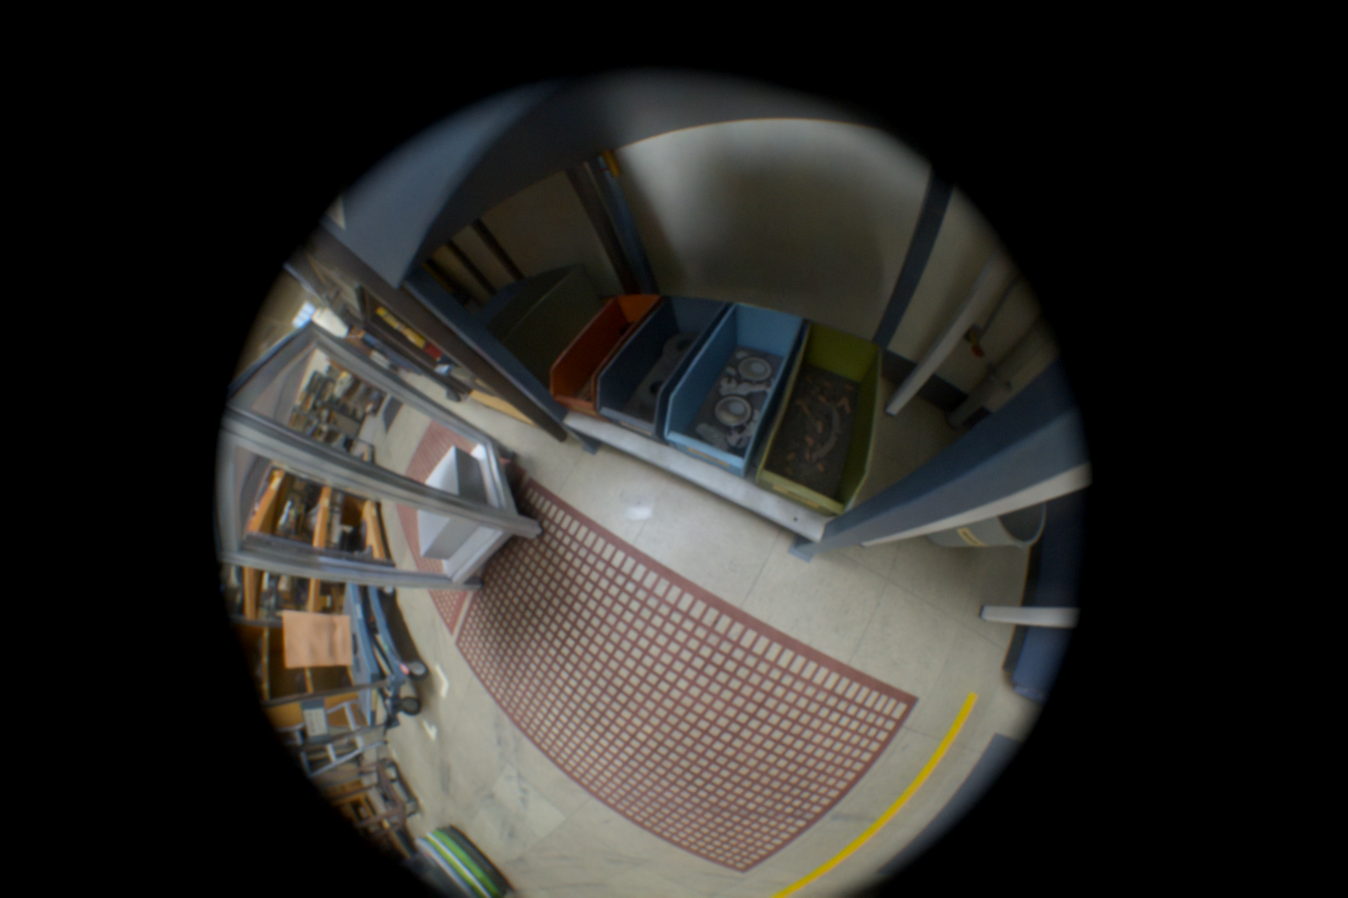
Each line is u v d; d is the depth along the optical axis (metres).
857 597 0.431
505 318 0.638
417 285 0.183
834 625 0.432
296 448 0.125
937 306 0.242
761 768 0.369
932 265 0.178
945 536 0.332
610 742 0.485
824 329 0.321
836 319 0.482
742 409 0.417
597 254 0.641
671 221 0.436
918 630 0.350
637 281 0.719
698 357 0.365
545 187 0.372
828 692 0.387
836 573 0.462
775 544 0.524
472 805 0.488
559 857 0.344
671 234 0.480
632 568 0.606
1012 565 0.252
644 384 0.484
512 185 0.124
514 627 0.662
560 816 0.423
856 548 0.460
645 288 0.583
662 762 0.436
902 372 0.463
